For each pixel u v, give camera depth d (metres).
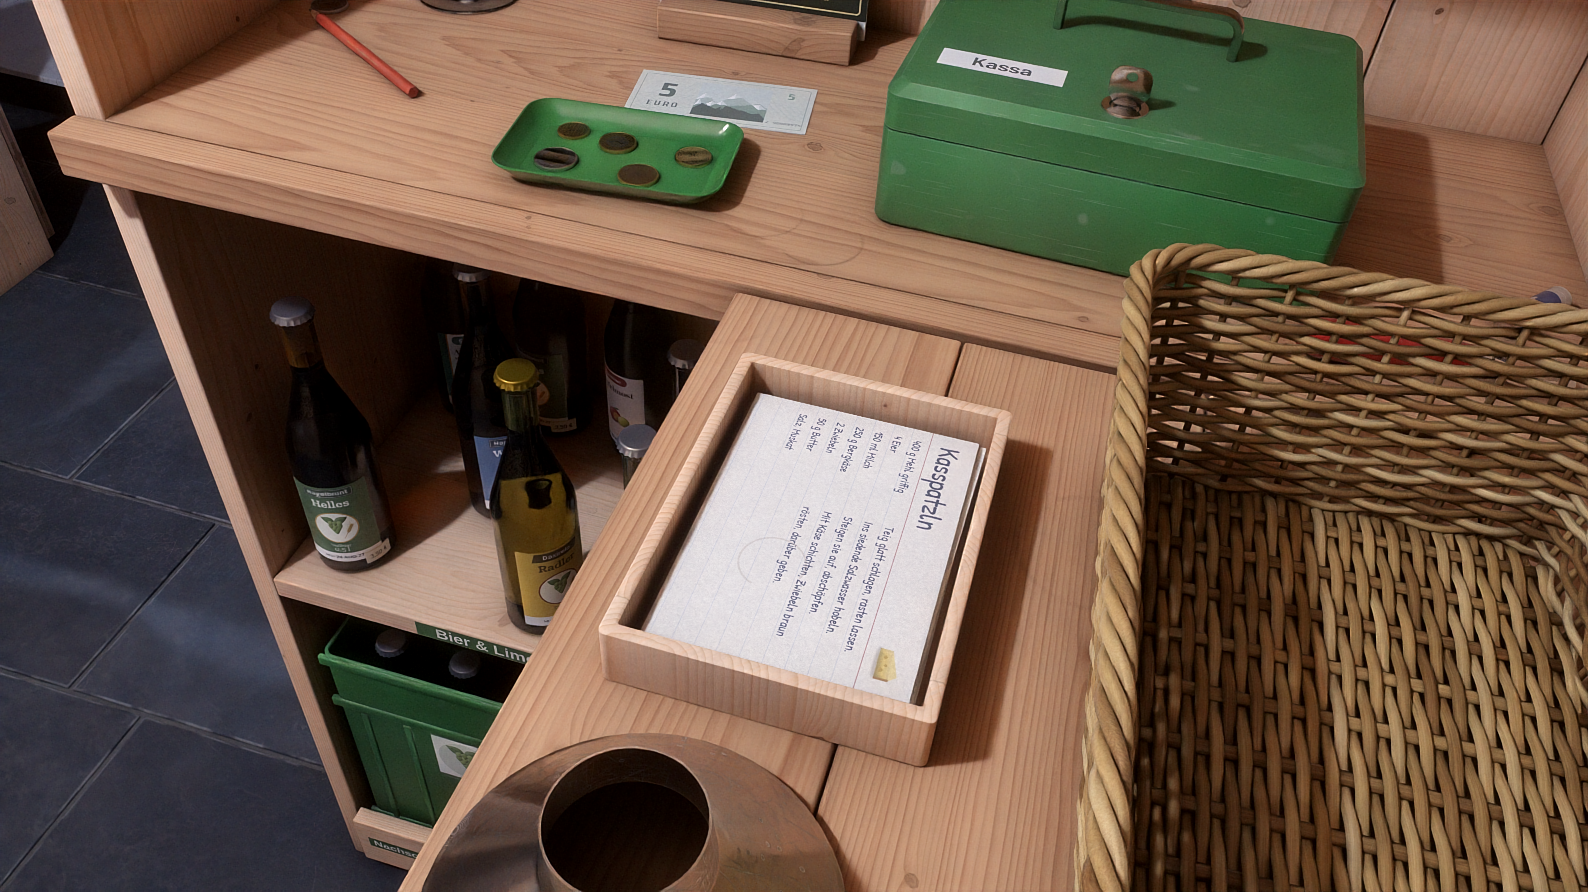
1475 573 0.529
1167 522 0.540
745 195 0.730
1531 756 0.462
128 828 1.377
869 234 0.706
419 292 1.179
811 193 0.735
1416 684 0.484
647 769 0.383
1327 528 0.544
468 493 1.133
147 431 1.841
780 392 0.579
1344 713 0.469
